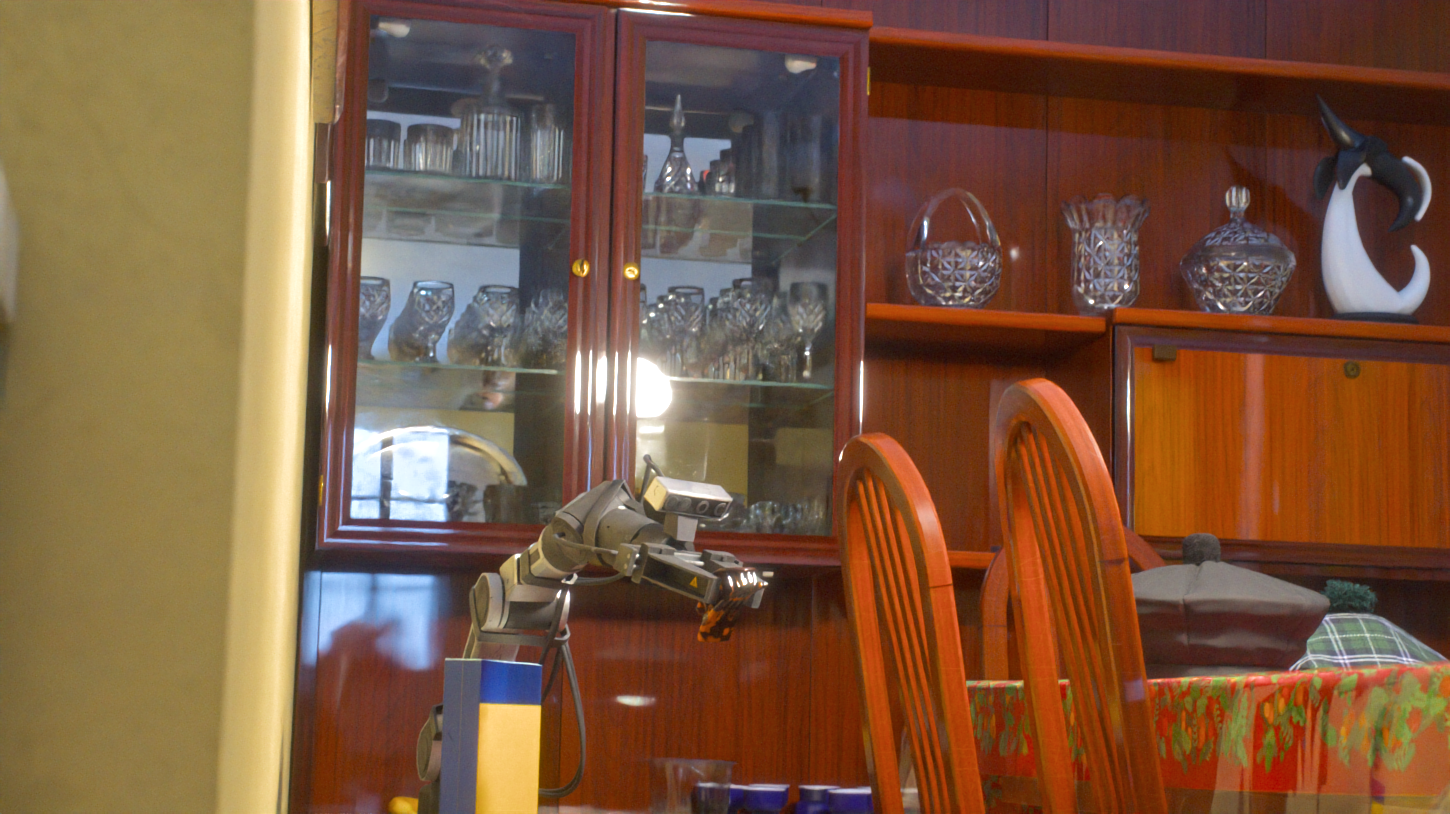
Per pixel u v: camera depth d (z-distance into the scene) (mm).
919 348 4334
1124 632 2034
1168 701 2142
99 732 739
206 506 755
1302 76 4341
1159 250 4507
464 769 2409
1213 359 4139
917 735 2638
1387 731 1725
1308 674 1886
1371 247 4611
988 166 4448
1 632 736
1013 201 4451
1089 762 2236
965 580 4335
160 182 764
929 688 2567
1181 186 4535
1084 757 2360
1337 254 4335
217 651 750
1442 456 4217
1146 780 2020
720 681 4205
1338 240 4341
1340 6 4660
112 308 756
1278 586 2560
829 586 4274
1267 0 4626
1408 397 4216
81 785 736
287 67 1293
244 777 1045
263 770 1511
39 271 752
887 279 4373
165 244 762
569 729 4132
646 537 2286
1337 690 1825
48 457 746
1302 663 2812
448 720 2420
